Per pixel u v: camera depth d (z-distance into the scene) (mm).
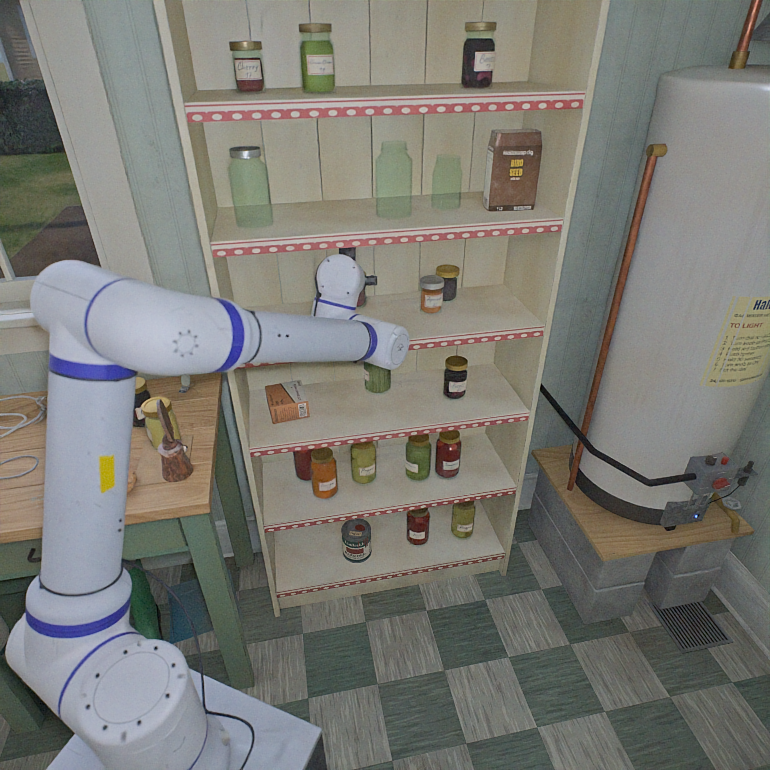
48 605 848
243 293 1615
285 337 892
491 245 1688
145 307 682
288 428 1623
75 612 850
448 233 1317
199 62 1286
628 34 1468
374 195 1535
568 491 1951
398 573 1991
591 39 1159
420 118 1449
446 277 1595
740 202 1207
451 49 1375
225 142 1388
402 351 1208
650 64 1522
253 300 1633
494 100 1174
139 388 1433
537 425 2191
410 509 1818
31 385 1675
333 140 1436
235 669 1700
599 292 1902
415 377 1856
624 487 1719
